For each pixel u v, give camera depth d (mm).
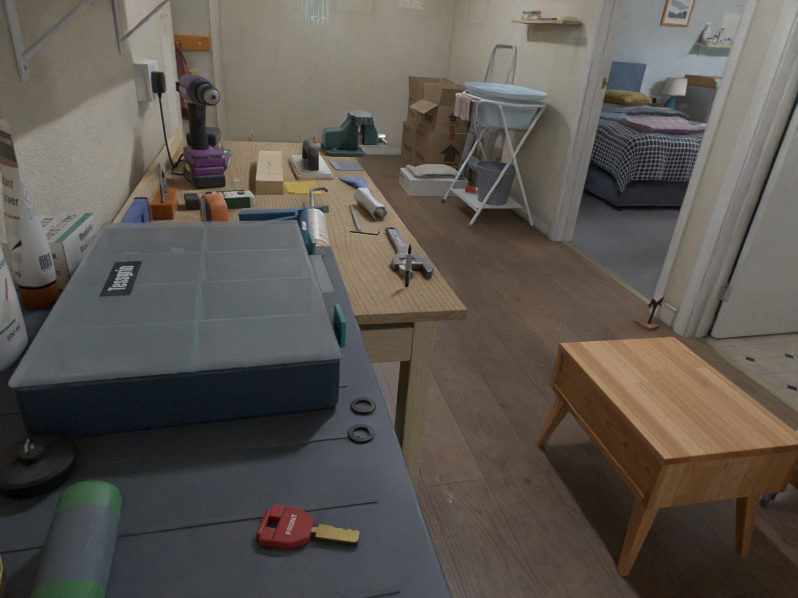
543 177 3790
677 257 2600
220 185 1340
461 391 2050
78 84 893
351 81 5376
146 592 262
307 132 5494
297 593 267
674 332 2606
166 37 1826
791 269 2481
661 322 2692
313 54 5189
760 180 2265
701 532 1530
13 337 414
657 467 1239
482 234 3692
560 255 3436
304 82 5280
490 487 1624
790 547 1505
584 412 1545
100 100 1015
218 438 361
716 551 1475
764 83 2103
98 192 978
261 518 306
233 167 1534
